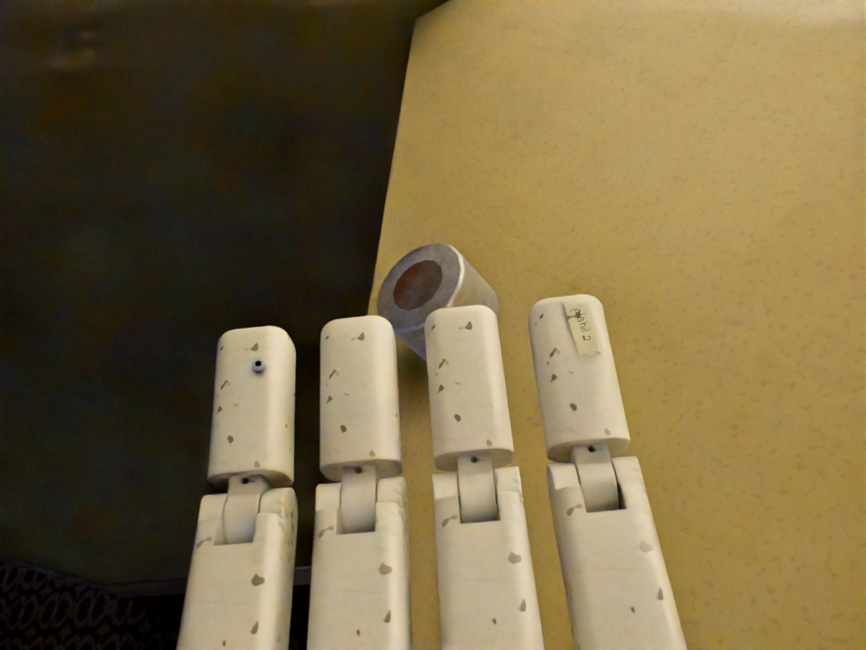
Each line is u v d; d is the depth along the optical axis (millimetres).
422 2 349
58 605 1790
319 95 401
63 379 731
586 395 125
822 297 171
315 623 108
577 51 270
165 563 1358
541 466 190
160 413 781
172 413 779
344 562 113
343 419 127
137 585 1528
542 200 240
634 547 110
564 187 238
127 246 533
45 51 392
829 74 202
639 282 202
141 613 1608
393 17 357
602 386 126
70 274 571
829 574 142
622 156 230
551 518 181
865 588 138
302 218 490
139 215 502
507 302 226
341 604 109
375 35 366
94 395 757
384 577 111
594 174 233
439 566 113
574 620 108
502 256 237
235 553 116
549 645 165
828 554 144
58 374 722
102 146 449
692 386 178
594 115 247
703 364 179
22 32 383
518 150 260
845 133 190
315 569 114
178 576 1441
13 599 1911
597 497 119
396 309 219
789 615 142
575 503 116
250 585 112
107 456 906
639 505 115
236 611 110
